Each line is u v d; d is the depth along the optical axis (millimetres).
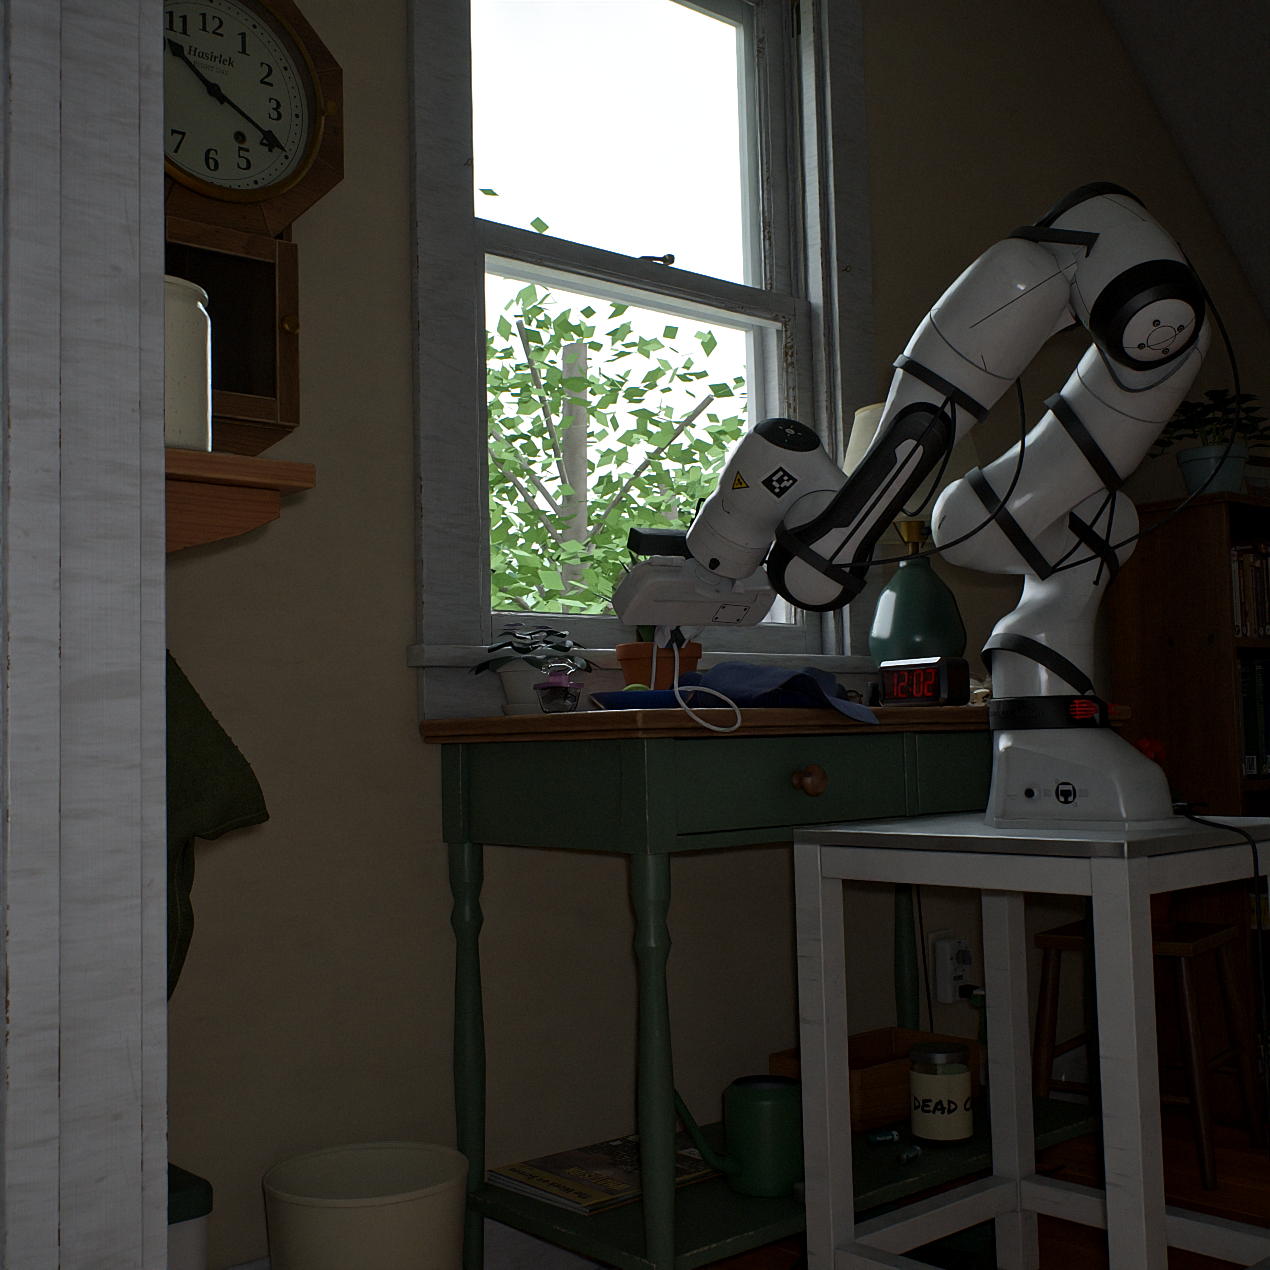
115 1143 856
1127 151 3314
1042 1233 2267
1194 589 2939
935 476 2300
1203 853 1465
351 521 1957
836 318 2606
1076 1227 2290
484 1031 2038
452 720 1905
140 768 881
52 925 831
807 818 1834
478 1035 1934
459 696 2028
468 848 1943
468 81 2110
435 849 2007
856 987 2538
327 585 1928
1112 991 1375
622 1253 1678
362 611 1959
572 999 2140
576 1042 2140
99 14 897
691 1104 2275
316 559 1920
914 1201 2438
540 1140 2087
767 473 1570
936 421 1442
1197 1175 2541
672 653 2044
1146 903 1385
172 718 1158
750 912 2386
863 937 2558
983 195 2942
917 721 1942
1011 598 2910
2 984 817
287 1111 1840
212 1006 1787
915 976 2513
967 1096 2076
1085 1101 2926
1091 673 1633
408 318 2038
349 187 1991
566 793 1788
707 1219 1783
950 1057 2067
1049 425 1572
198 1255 1490
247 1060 1811
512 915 2082
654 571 1656
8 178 845
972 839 1496
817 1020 1644
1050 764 1583
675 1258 1656
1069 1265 2129
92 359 879
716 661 2311
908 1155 1991
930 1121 2066
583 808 1763
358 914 1924
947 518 1613
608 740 1731
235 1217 1787
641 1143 1655
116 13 904
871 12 2750
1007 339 1418
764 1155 1863
